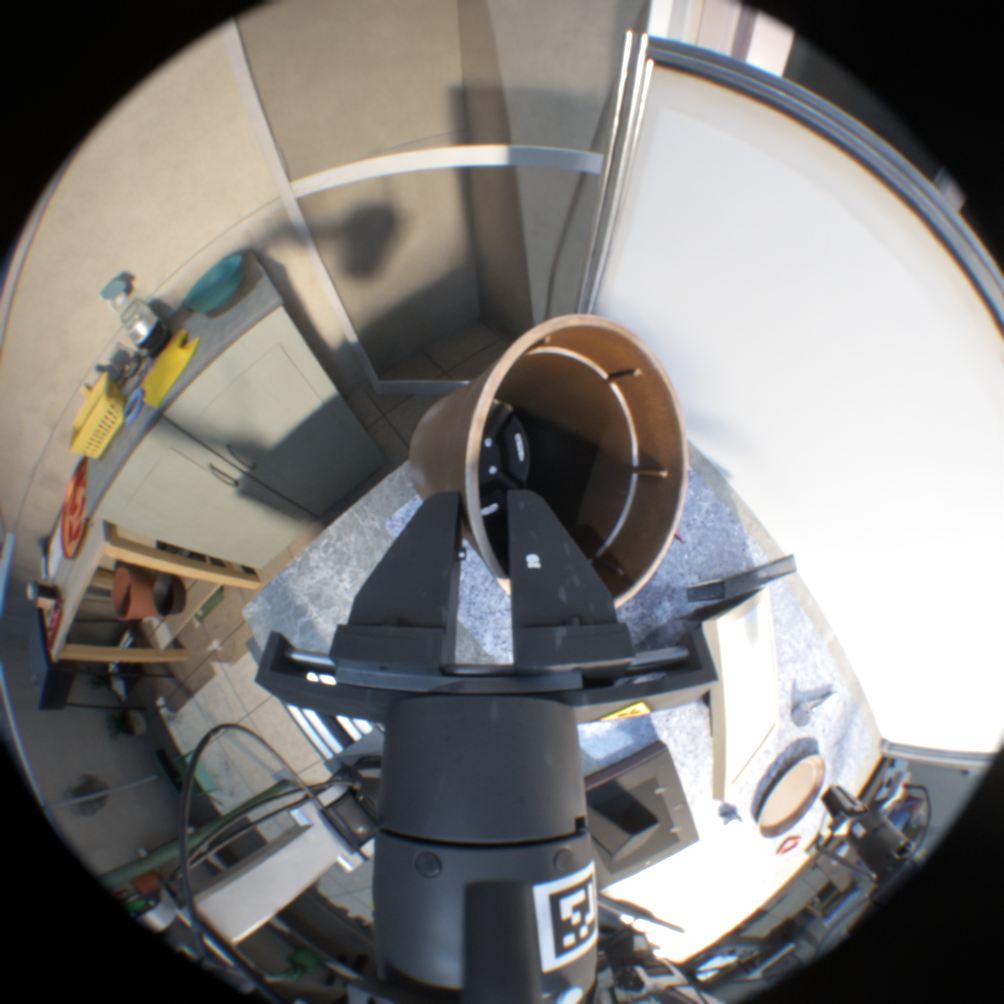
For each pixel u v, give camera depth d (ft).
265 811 2.772
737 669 1.165
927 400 0.459
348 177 1.579
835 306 0.645
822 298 0.674
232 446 2.218
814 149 0.268
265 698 3.408
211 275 1.608
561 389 0.822
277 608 1.580
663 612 1.572
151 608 2.822
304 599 1.600
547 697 0.280
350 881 2.452
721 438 1.622
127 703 2.975
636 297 1.445
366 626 0.314
